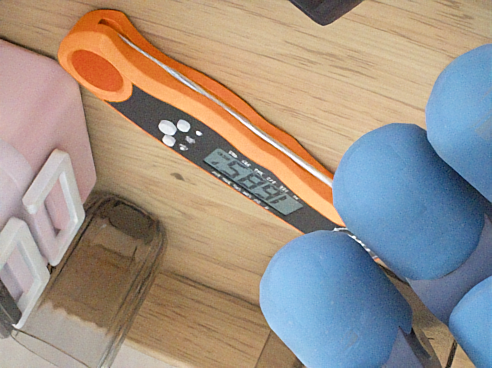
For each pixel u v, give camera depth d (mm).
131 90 266
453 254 76
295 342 80
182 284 478
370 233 77
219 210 369
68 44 257
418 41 208
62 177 315
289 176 279
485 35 194
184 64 268
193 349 457
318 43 227
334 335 77
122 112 284
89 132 351
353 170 75
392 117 245
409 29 205
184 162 338
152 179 369
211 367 451
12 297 328
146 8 246
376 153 74
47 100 291
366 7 205
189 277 479
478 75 63
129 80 260
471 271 77
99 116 332
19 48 298
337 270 76
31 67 293
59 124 302
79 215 356
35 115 287
